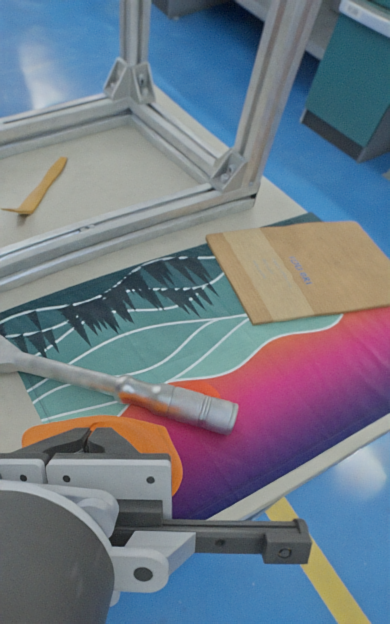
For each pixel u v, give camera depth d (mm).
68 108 498
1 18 2517
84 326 351
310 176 1807
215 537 117
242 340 348
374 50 1661
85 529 100
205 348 342
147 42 472
